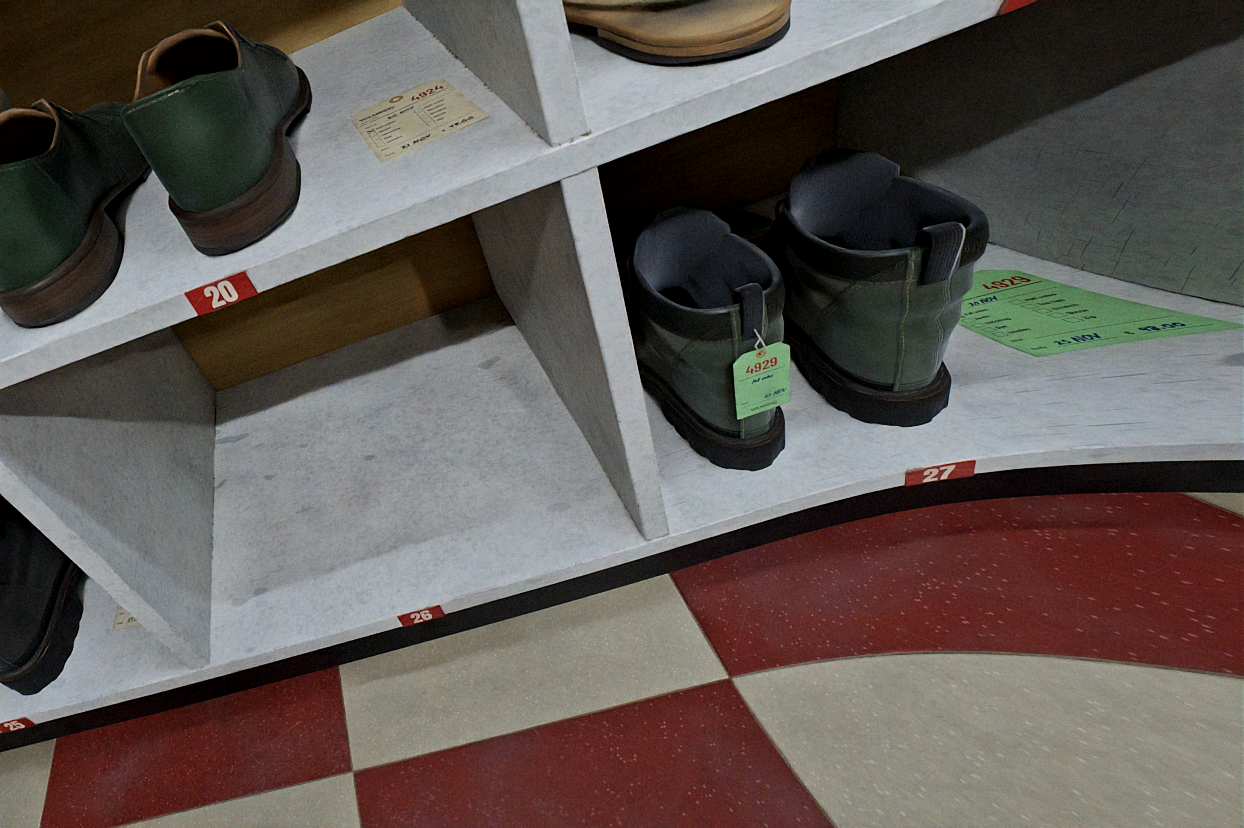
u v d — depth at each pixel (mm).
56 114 430
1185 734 485
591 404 514
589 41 414
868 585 551
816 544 585
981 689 500
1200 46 489
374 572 591
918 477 494
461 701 599
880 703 503
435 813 541
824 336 521
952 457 490
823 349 533
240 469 746
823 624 542
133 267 414
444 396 715
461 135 383
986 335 549
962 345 549
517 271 594
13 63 630
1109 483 559
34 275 376
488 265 776
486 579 549
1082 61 521
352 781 582
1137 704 493
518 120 371
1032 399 506
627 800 504
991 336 547
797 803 480
